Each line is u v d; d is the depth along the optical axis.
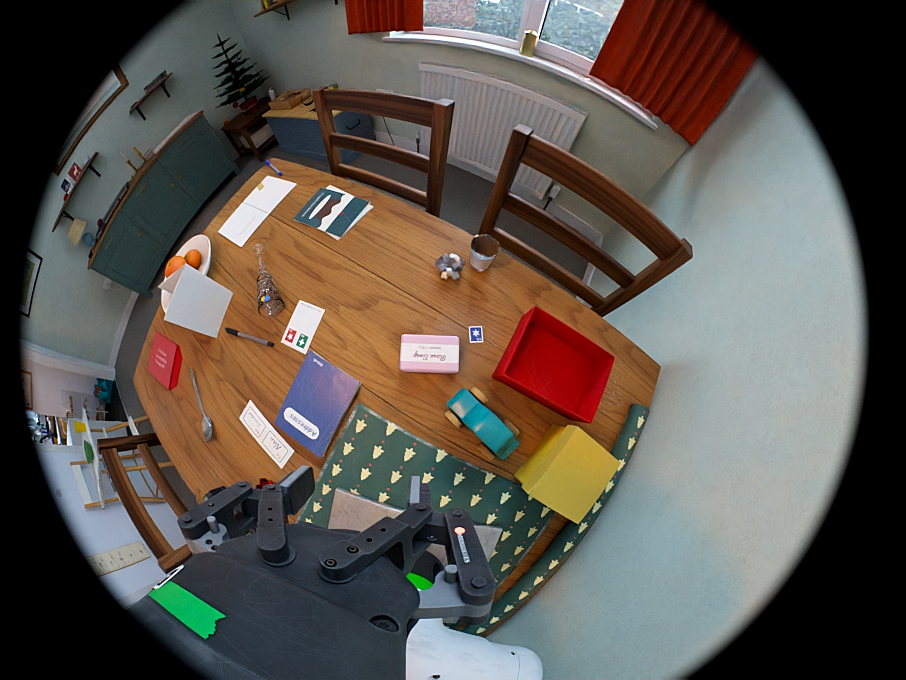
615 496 0.342
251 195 0.463
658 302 0.534
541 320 0.381
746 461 0.118
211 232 0.435
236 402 0.348
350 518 0.307
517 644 0.187
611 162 0.839
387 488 0.336
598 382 0.354
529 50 0.524
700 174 0.402
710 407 0.240
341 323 0.396
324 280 0.413
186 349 0.361
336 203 0.451
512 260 0.439
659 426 0.345
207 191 1.219
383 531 0.079
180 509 0.258
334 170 0.634
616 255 0.976
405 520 0.093
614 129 0.674
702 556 0.091
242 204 0.456
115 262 0.599
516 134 0.324
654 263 0.379
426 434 0.361
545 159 0.347
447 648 0.107
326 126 0.474
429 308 0.409
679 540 0.148
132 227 0.655
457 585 0.057
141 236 0.781
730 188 0.259
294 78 1.005
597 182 0.324
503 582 0.292
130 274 0.798
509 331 0.406
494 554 0.310
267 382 0.363
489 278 0.428
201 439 0.320
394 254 0.430
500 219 1.352
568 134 0.791
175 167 0.778
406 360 0.357
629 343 0.414
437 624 0.149
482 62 0.677
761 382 0.144
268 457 0.331
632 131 0.621
